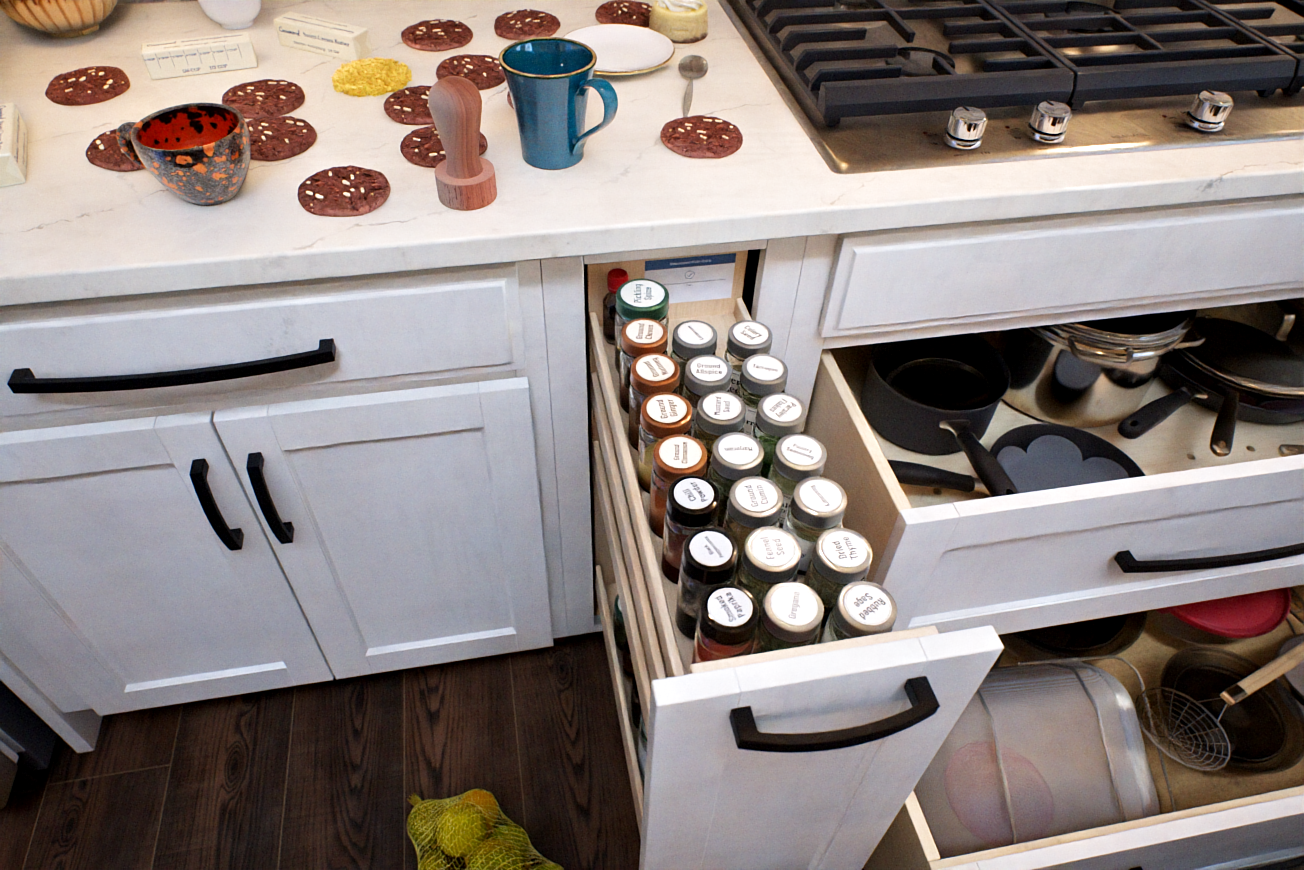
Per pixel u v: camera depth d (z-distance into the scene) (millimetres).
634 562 858
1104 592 1048
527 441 1044
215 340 857
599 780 1372
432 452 1040
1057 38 1042
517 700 1463
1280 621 1277
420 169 891
